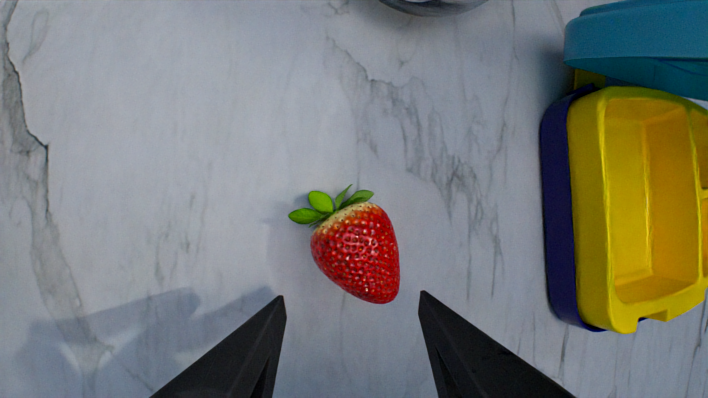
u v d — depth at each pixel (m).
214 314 0.145
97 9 0.141
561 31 0.210
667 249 0.197
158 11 0.149
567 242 0.169
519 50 0.198
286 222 0.157
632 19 0.117
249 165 0.155
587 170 0.159
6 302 0.119
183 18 0.152
